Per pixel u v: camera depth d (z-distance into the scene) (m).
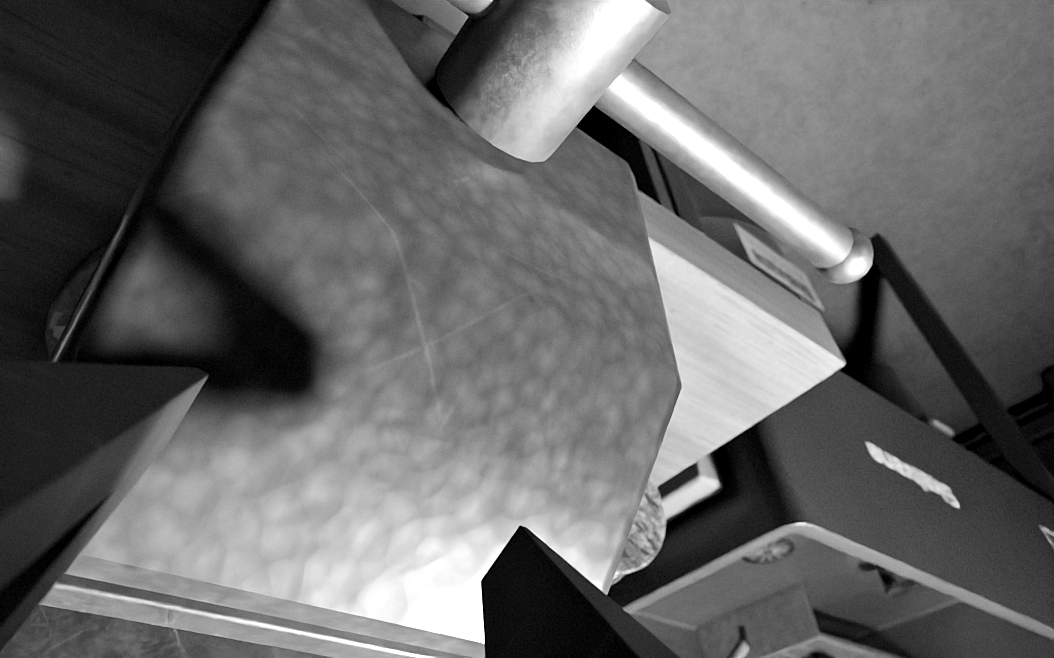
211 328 0.099
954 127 1.269
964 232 1.454
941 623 1.079
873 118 1.249
